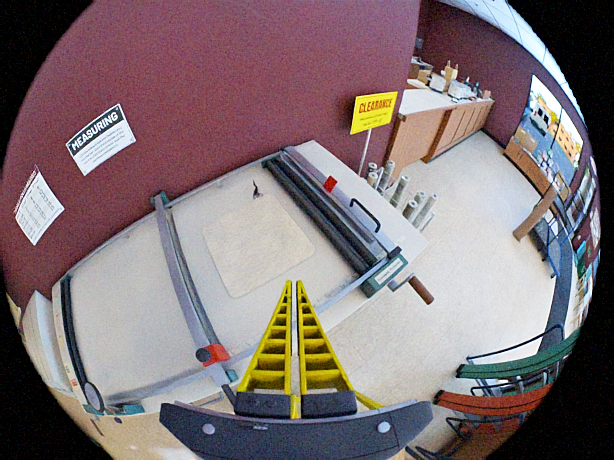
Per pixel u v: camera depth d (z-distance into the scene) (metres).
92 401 0.139
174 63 0.423
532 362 0.300
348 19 0.567
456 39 2.410
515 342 0.952
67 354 0.298
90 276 0.549
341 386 0.091
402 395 0.963
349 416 0.070
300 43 0.588
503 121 2.662
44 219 0.341
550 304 0.989
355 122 0.993
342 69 0.769
